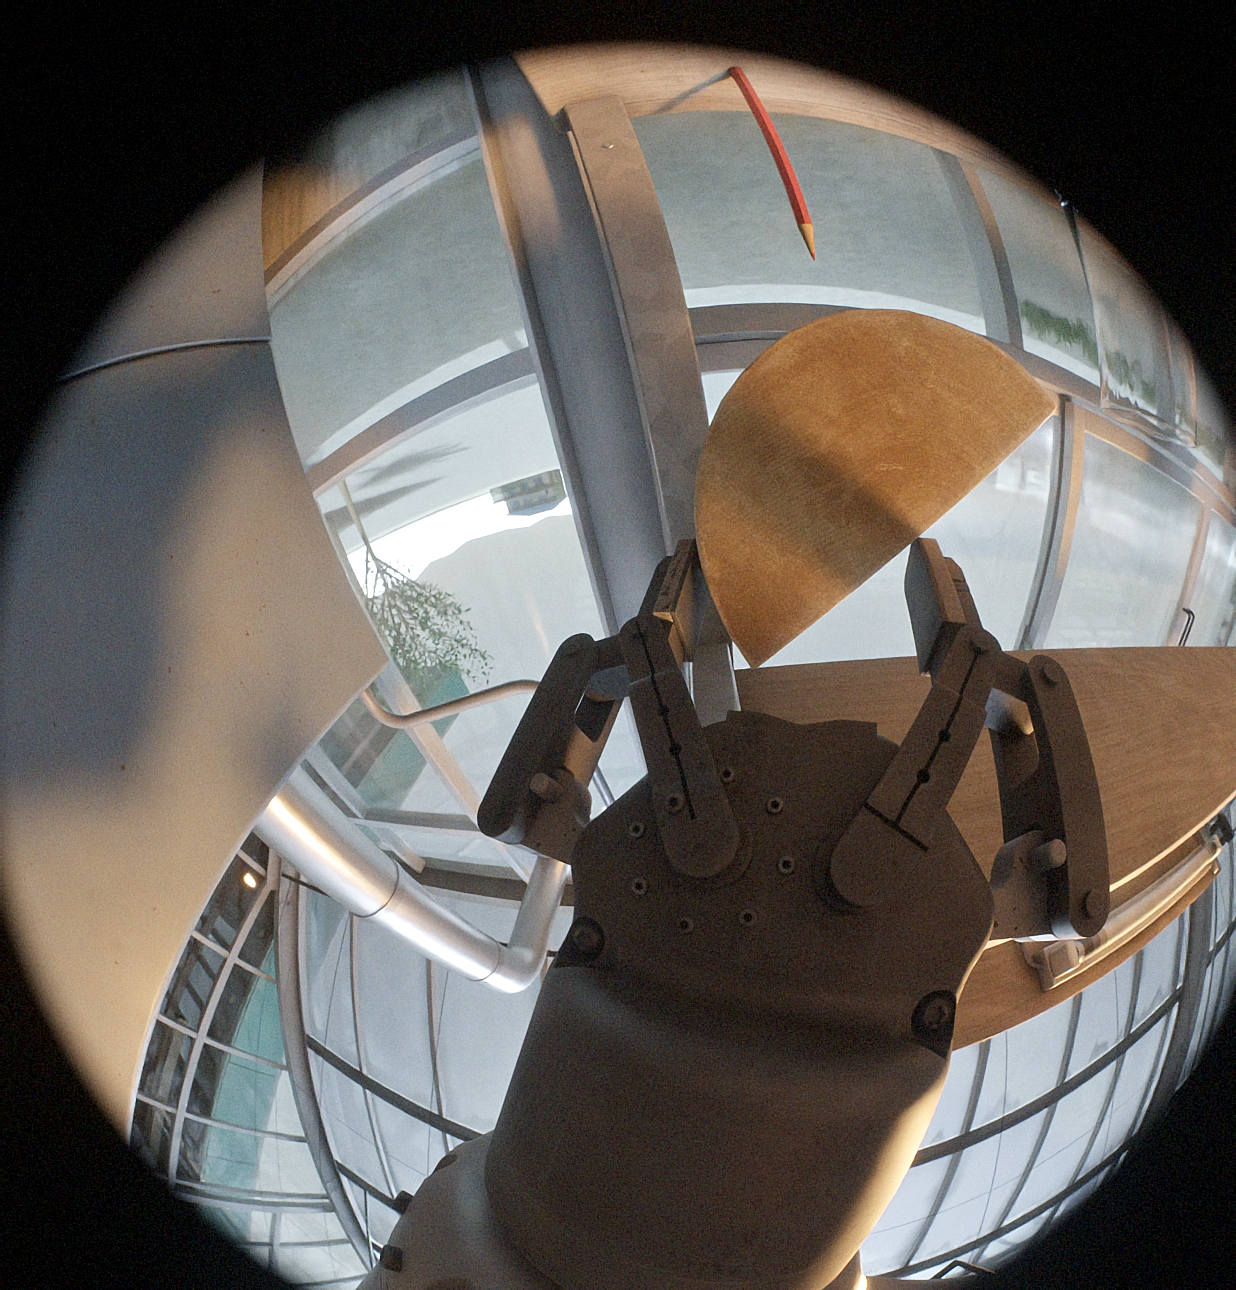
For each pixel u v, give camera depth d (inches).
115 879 2.52
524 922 35.07
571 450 13.53
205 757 6.15
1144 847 2.26
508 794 3.25
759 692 8.18
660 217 2.91
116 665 3.31
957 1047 8.89
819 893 2.00
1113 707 4.57
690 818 2.28
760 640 4.12
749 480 3.46
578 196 5.71
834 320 2.30
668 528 7.16
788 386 2.85
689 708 2.83
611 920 2.40
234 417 5.28
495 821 3.13
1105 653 5.90
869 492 3.00
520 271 7.68
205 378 3.46
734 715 2.97
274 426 7.01
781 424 3.07
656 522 15.78
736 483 3.53
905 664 7.85
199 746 5.98
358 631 12.61
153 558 4.06
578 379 11.86
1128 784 3.21
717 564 3.99
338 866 14.47
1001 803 2.37
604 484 14.86
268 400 6.31
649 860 2.55
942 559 2.93
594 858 2.70
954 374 2.00
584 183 4.63
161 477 3.53
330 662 11.22
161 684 4.79
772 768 2.59
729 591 4.05
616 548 16.78
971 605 2.72
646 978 1.98
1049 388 7.60
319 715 10.64
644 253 3.51
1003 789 2.37
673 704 2.90
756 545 3.73
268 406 6.42
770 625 4.01
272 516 8.04
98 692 2.77
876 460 2.83
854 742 2.45
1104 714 4.59
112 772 3.09
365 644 12.99
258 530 7.60
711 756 2.56
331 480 16.67
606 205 2.74
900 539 3.05
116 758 3.26
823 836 2.21
